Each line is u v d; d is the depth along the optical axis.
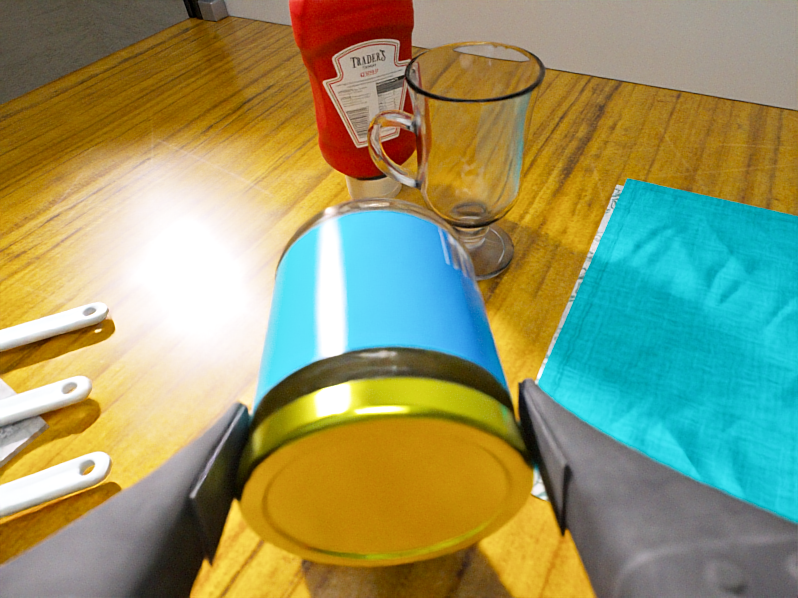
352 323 0.124
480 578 0.237
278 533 0.131
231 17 0.786
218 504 0.113
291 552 0.138
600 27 0.543
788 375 0.299
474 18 0.604
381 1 0.330
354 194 0.440
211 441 0.120
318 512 0.128
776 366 0.303
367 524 0.134
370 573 0.241
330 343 0.121
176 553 0.095
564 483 0.104
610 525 0.087
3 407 0.302
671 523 0.084
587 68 0.578
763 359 0.307
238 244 0.413
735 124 0.494
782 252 0.368
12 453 0.292
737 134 0.482
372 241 0.150
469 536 0.142
